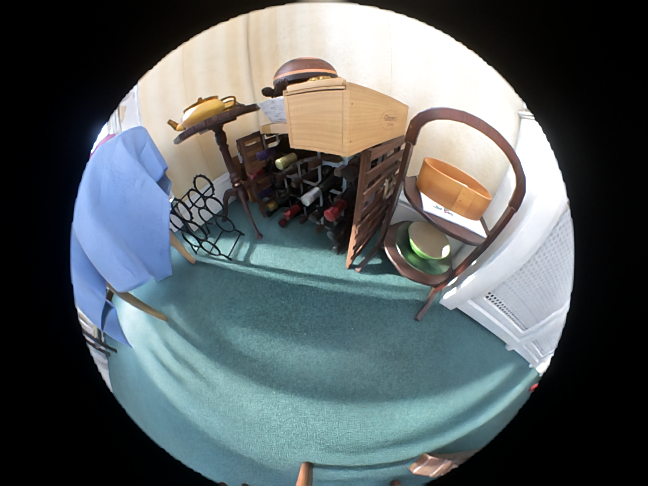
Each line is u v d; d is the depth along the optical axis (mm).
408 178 310
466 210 207
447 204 226
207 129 299
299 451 177
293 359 373
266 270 552
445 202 226
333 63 253
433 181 222
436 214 226
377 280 512
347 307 463
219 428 187
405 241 408
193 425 151
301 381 334
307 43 181
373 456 145
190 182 573
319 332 421
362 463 128
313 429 237
